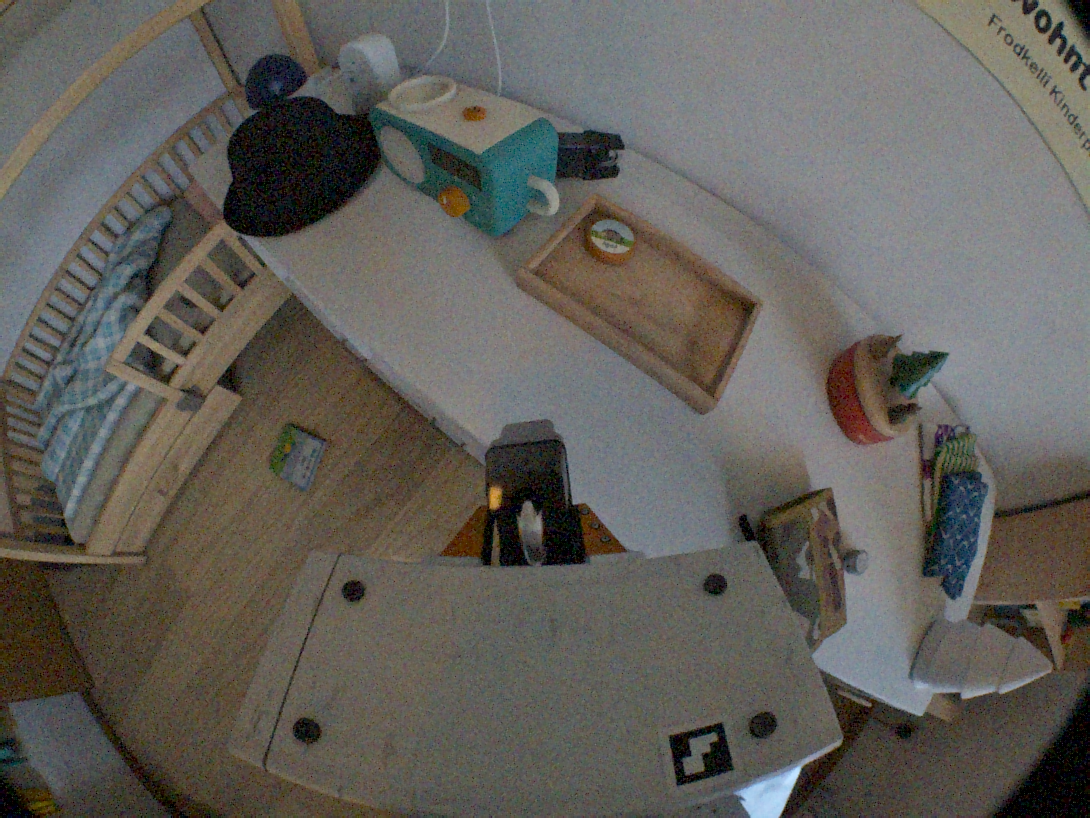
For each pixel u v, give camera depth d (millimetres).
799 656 51
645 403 295
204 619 809
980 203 137
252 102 390
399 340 317
